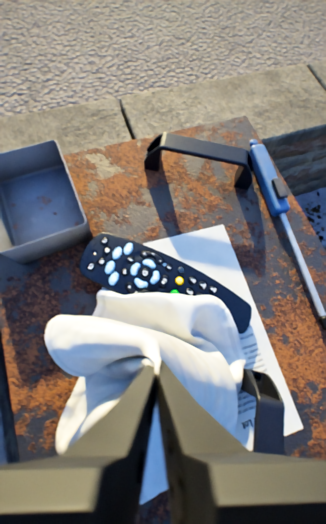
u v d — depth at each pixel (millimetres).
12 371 246
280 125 676
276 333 282
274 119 682
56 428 233
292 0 1811
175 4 1665
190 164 351
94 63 1406
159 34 1544
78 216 305
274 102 705
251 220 329
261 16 1708
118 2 1616
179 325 235
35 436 230
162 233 311
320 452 246
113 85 1361
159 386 97
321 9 1805
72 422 230
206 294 266
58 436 226
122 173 336
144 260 266
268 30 1660
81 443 62
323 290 305
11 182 313
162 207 324
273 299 295
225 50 1549
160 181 337
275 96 714
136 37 1515
